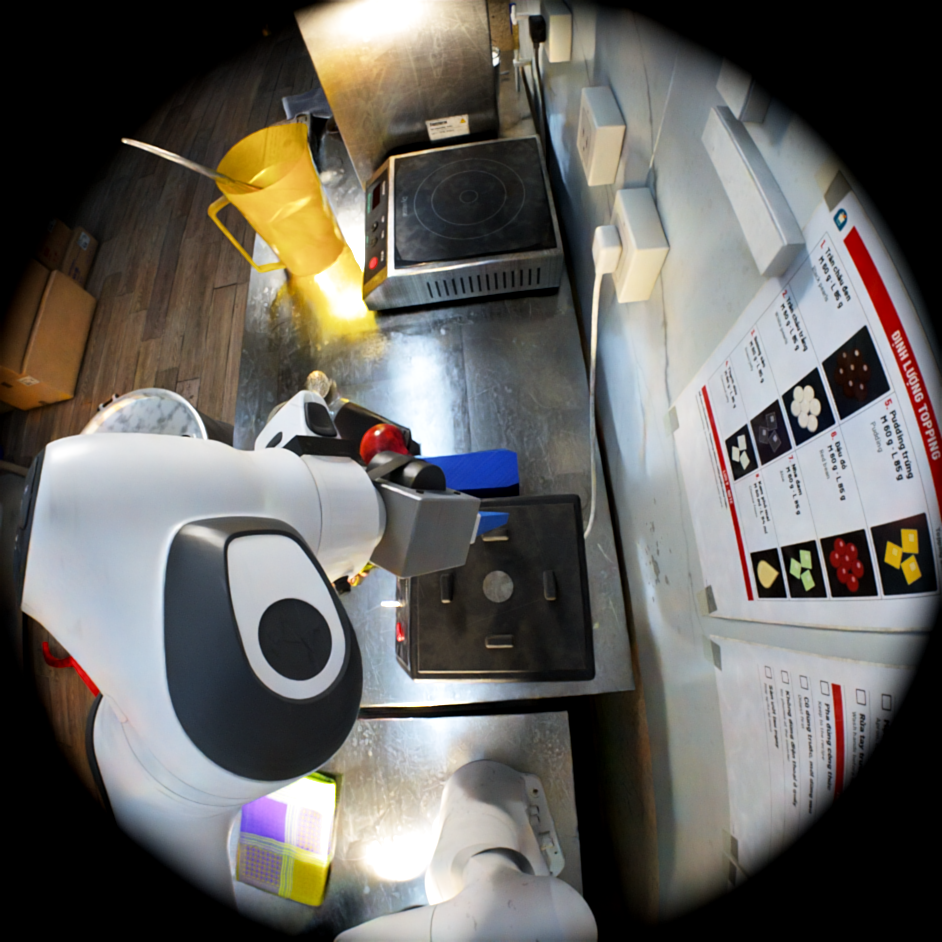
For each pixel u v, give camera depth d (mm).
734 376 312
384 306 851
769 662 292
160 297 2038
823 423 220
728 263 297
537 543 533
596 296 514
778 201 218
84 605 137
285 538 187
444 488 353
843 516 211
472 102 779
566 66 632
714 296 326
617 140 457
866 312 176
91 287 2155
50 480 140
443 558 331
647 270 421
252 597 157
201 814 168
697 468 398
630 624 732
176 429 969
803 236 210
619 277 455
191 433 960
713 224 307
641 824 718
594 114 448
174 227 2166
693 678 449
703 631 417
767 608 294
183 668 135
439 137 849
